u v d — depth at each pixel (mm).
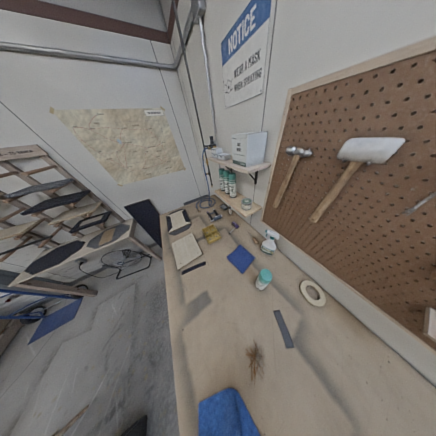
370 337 463
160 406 815
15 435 785
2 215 940
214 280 701
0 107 707
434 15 174
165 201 1684
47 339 1169
